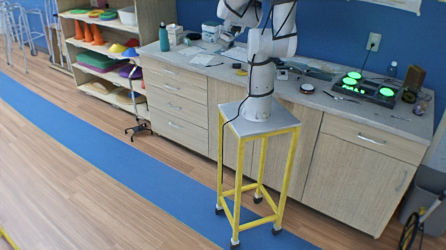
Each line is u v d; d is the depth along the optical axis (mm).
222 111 1458
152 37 2458
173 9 2556
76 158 2488
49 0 3609
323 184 1796
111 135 2764
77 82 3406
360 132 1493
